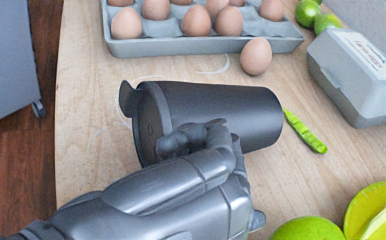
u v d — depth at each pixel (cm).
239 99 30.5
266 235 28.8
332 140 39.1
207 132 19.8
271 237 24.3
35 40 181.0
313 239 21.6
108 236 13.3
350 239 25.8
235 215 16.8
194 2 53.6
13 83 119.1
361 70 38.3
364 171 36.0
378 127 42.4
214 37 45.8
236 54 49.3
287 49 51.4
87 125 35.2
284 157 36.0
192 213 15.4
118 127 35.7
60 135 33.5
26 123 135.3
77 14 52.0
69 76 40.5
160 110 26.1
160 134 27.8
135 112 32.7
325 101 44.6
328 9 70.6
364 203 28.4
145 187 14.7
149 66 44.1
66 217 13.3
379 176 35.7
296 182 33.7
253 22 51.7
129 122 36.4
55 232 12.5
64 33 47.4
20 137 129.3
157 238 14.4
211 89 30.1
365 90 37.7
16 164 119.4
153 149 29.8
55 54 173.4
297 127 38.8
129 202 14.3
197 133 20.5
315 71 46.9
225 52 48.8
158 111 26.4
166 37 47.8
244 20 51.1
